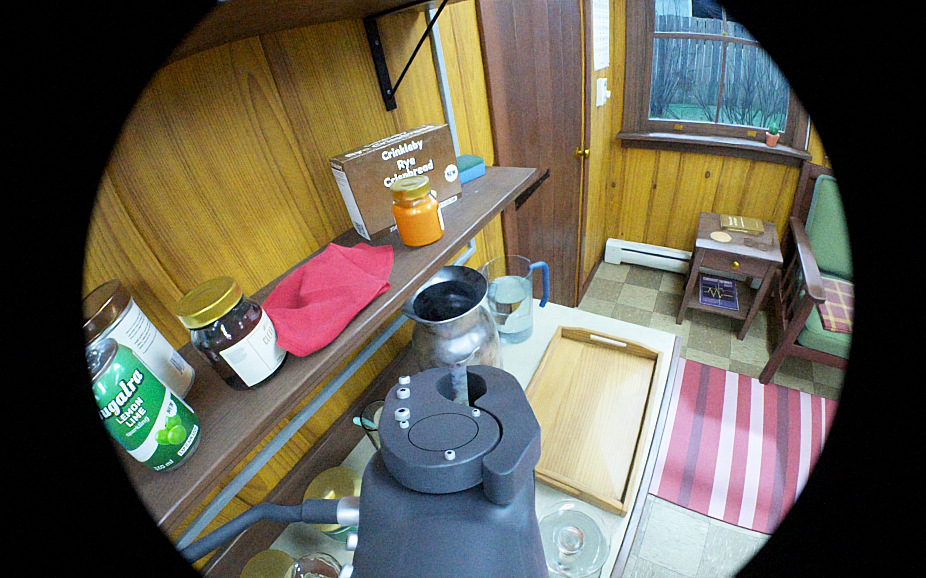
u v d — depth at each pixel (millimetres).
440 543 83
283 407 300
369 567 82
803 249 1354
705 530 1116
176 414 245
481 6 685
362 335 365
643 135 1836
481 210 540
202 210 376
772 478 1178
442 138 517
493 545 85
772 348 1673
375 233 509
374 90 542
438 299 633
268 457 517
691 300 1857
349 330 359
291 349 313
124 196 300
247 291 449
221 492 462
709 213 1805
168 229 350
